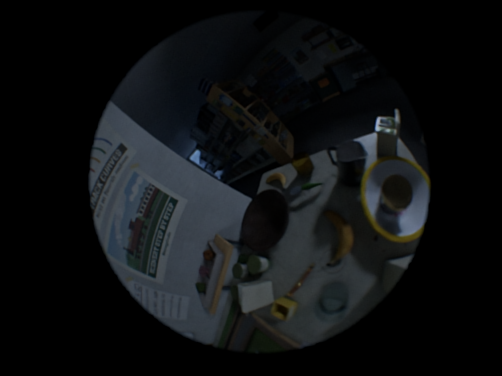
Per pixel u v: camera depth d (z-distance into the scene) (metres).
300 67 1.414
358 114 0.881
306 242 0.238
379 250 0.075
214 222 0.379
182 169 0.330
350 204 0.194
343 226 0.163
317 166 0.350
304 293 0.138
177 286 0.161
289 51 1.051
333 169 0.286
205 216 0.360
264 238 0.334
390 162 0.101
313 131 1.645
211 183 0.412
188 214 0.312
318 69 1.270
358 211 0.167
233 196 0.477
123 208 0.117
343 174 0.201
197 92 1.256
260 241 0.326
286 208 0.285
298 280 0.177
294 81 1.854
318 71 1.325
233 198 0.474
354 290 0.061
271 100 2.625
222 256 0.231
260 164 2.235
